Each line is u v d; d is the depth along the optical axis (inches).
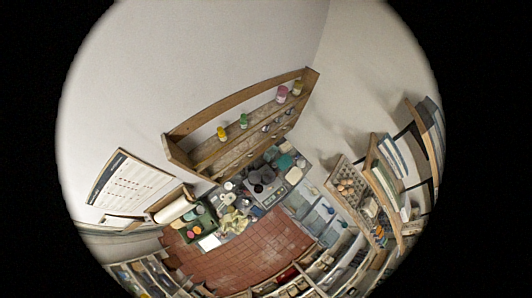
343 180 20.38
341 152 27.16
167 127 9.91
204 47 6.71
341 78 16.56
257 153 30.39
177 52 5.56
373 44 5.56
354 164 23.66
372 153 12.41
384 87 8.68
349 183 20.10
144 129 7.75
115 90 3.40
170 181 16.05
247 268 40.56
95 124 2.70
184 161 11.39
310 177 49.17
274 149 41.74
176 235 49.10
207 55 7.50
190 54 6.44
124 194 8.37
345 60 13.11
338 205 38.71
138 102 5.80
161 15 2.25
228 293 24.30
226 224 30.84
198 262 39.83
